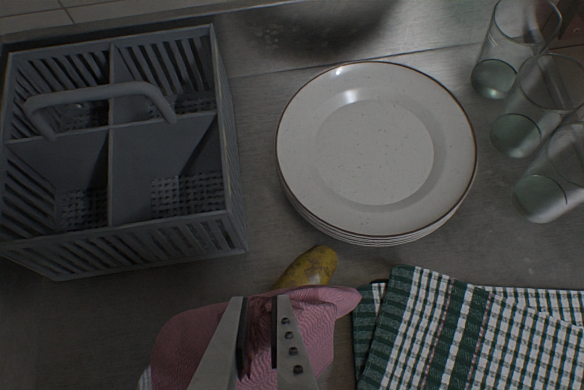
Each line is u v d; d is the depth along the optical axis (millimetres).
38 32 539
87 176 551
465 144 541
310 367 127
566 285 519
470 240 544
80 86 571
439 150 551
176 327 219
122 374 506
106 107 614
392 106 583
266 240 556
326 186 543
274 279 537
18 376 479
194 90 644
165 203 566
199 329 196
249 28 568
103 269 525
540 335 464
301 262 511
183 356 196
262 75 648
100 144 494
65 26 541
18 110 508
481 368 453
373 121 576
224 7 540
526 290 487
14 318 486
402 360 458
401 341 463
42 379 508
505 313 472
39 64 529
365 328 477
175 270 547
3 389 453
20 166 496
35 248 442
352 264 540
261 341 161
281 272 540
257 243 555
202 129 495
